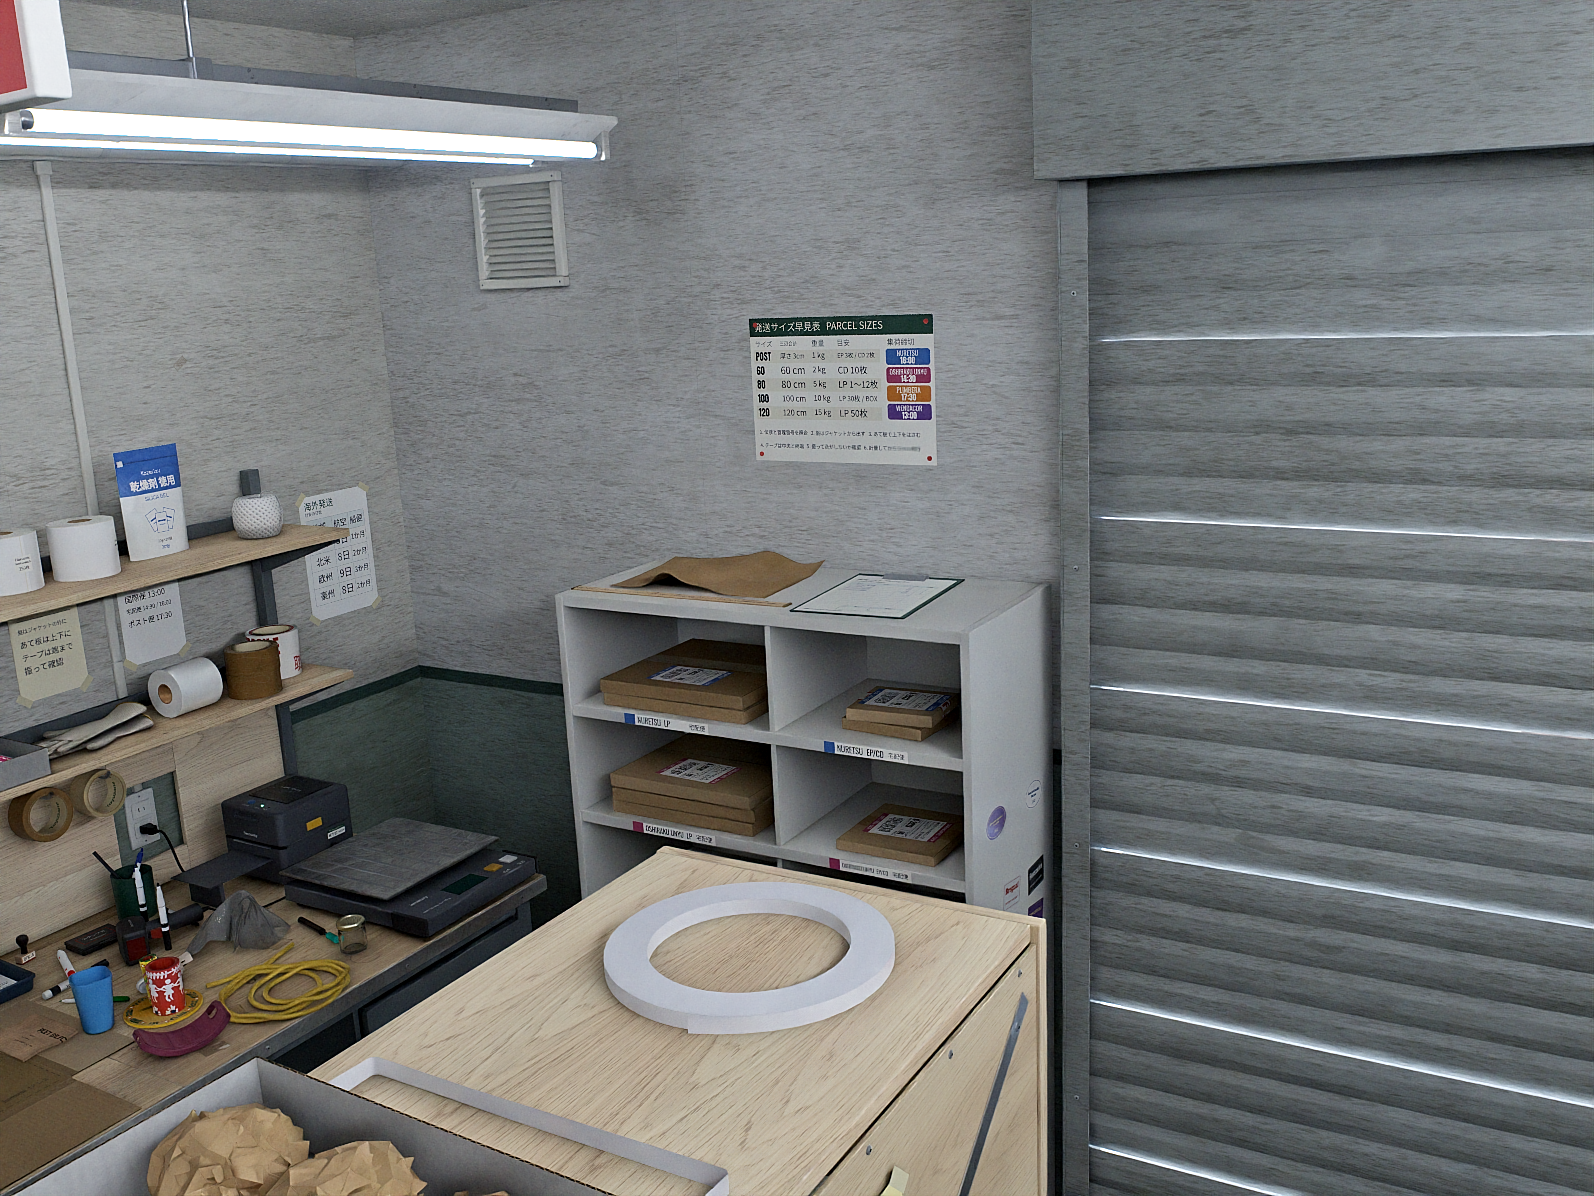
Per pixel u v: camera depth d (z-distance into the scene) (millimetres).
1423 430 2383
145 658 3037
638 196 3091
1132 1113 2894
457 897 2837
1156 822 2756
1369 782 2531
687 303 3087
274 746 3311
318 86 2281
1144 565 2670
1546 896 2421
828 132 2836
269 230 3233
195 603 3137
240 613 3242
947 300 2787
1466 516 2374
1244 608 2589
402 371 3547
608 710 2910
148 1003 2550
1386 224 2349
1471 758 2435
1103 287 2610
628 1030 1230
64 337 2816
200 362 3103
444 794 3798
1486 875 2466
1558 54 2022
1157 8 2284
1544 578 2328
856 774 3026
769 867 1549
